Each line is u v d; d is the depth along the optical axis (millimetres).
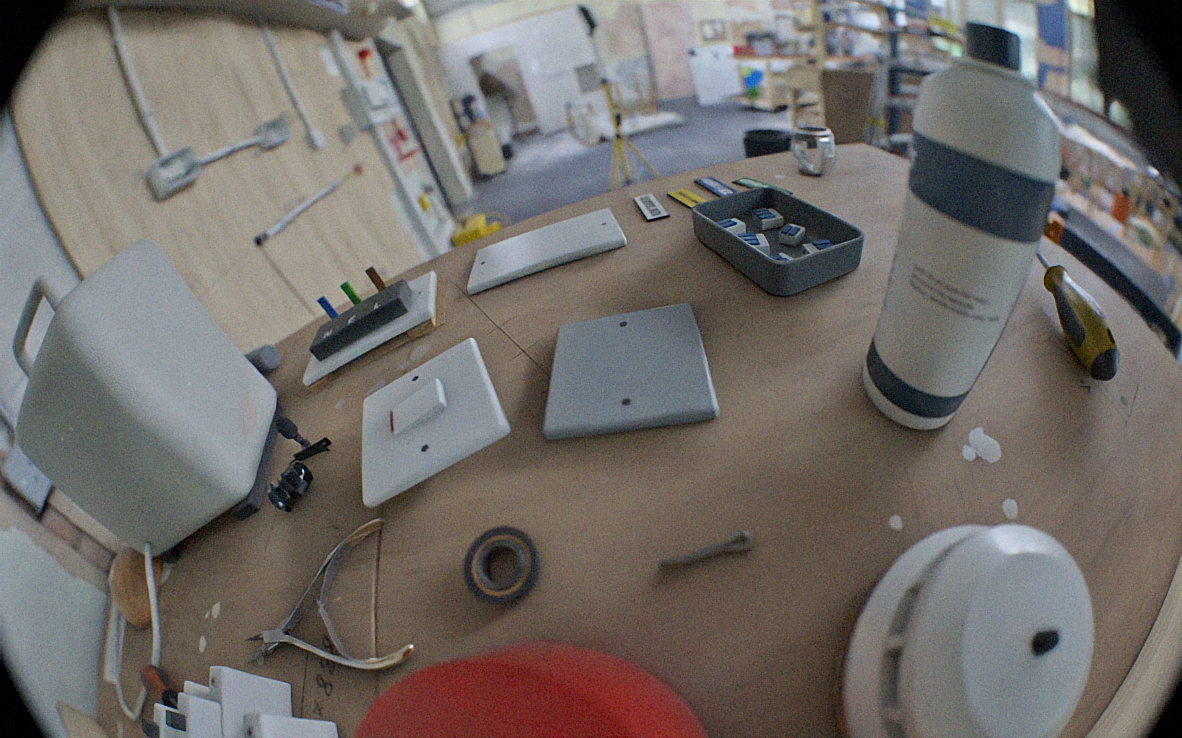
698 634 112
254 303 711
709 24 5878
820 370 173
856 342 178
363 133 1545
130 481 127
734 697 93
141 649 118
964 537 75
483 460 189
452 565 152
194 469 155
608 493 160
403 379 217
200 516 174
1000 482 102
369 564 160
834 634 96
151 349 131
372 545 167
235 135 622
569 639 121
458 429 175
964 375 103
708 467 156
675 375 185
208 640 131
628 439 177
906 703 51
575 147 4753
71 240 171
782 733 79
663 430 175
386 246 1615
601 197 408
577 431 180
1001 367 135
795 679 90
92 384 87
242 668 119
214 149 545
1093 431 85
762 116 4279
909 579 82
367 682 116
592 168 3671
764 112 4488
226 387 201
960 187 67
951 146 62
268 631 130
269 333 753
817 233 245
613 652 114
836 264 204
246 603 151
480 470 185
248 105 659
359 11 1090
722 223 269
